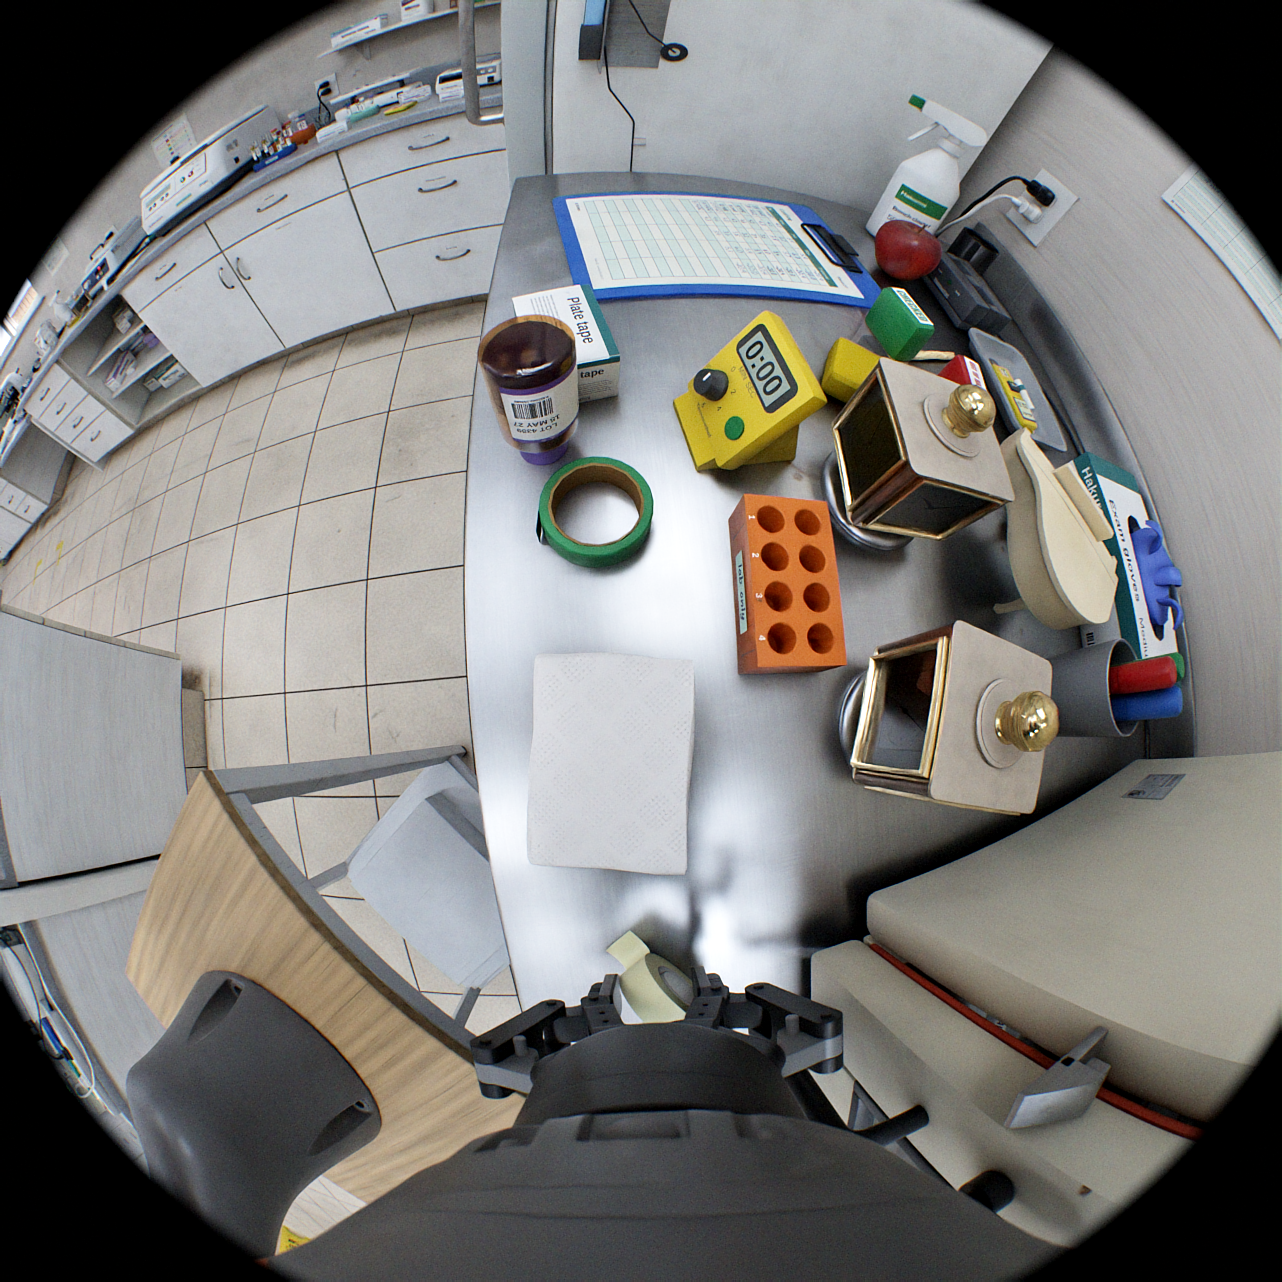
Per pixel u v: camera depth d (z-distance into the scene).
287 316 0.933
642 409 0.276
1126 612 0.243
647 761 0.222
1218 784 0.131
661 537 0.263
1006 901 0.161
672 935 0.229
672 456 0.273
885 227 0.291
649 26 0.121
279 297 0.835
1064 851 0.182
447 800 0.907
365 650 1.083
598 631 0.251
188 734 0.878
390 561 1.125
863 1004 0.153
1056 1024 0.075
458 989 0.962
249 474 1.104
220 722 0.981
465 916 0.786
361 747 1.042
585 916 0.225
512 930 0.219
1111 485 0.255
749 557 0.232
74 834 0.333
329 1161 0.125
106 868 0.421
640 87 0.225
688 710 0.228
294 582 1.079
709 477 0.273
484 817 0.228
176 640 0.986
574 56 0.163
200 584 1.028
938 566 0.285
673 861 0.216
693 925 0.231
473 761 1.076
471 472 0.257
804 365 0.204
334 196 0.570
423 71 0.375
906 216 0.309
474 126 0.518
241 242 0.529
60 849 0.266
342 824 1.000
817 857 0.244
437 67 0.379
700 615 0.258
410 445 1.182
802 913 0.238
